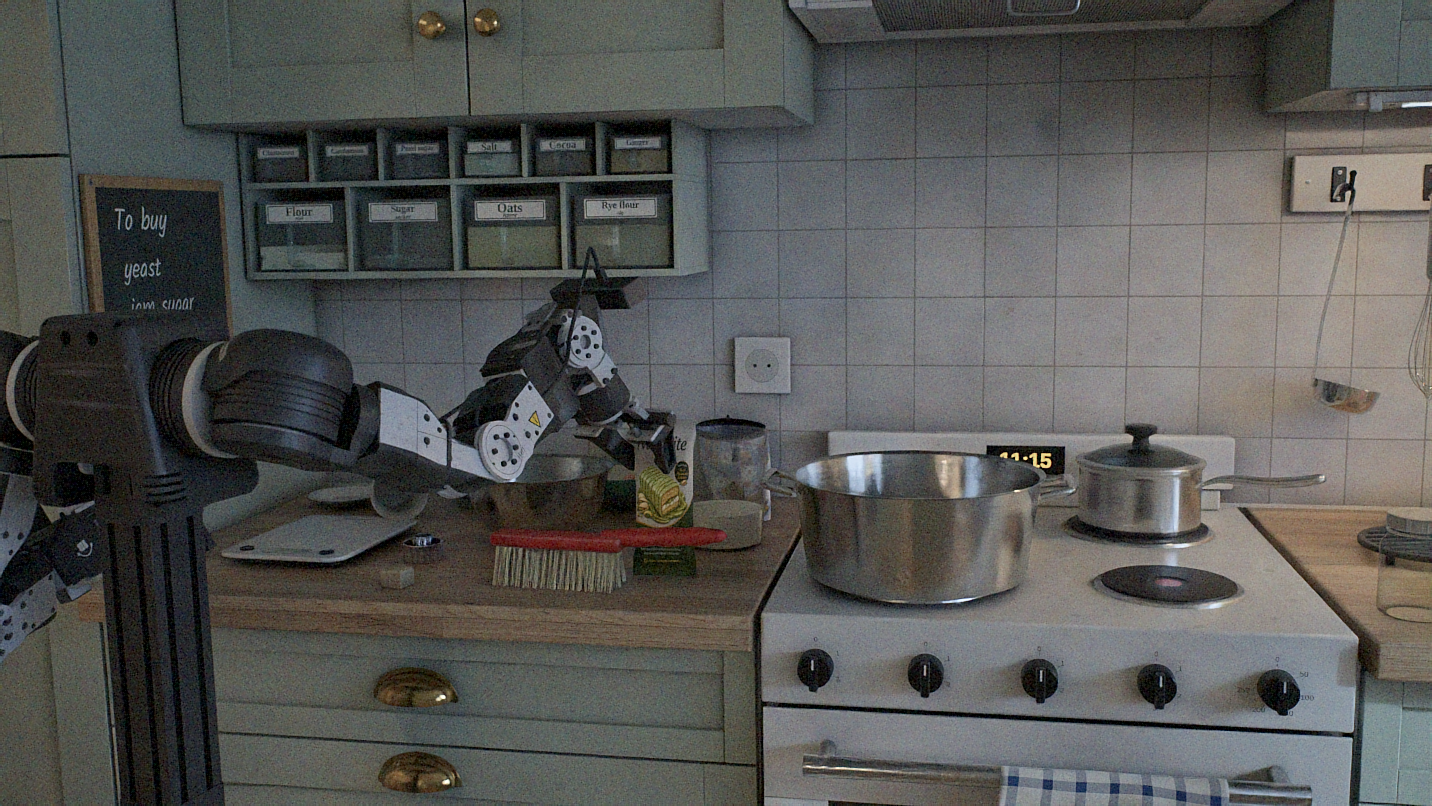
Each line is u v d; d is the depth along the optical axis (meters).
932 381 1.918
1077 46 1.816
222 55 1.697
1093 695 1.337
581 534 1.492
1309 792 1.248
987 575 1.394
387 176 1.826
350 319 2.072
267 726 1.548
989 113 1.850
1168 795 1.267
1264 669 1.302
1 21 1.483
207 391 1.068
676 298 1.970
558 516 1.638
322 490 1.999
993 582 1.401
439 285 2.037
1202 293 1.832
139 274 1.619
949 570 1.377
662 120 1.759
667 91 1.598
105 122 1.570
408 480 1.174
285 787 1.565
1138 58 1.804
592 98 1.616
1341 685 1.290
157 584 1.123
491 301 2.025
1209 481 1.660
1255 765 1.311
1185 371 1.851
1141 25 1.776
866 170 1.892
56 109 1.488
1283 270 1.808
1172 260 1.833
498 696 1.497
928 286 1.900
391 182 1.814
